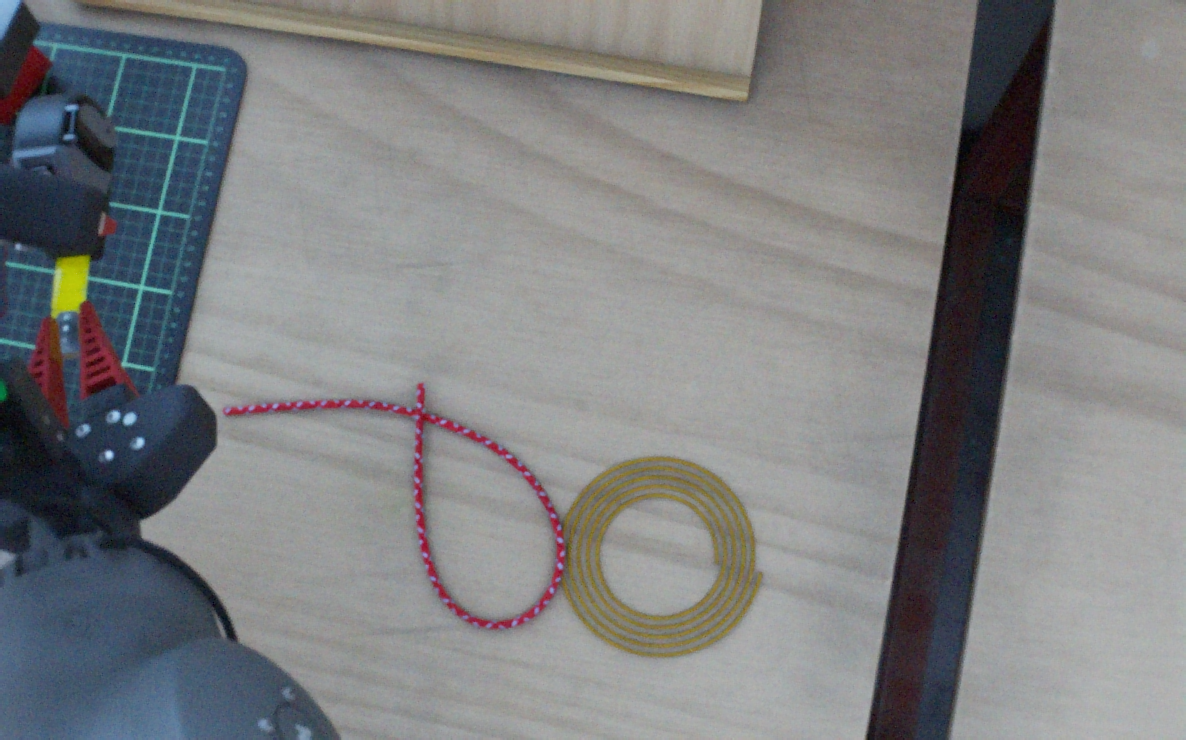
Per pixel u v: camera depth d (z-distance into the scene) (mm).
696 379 992
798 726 952
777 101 1021
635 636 966
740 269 1003
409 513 985
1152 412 975
